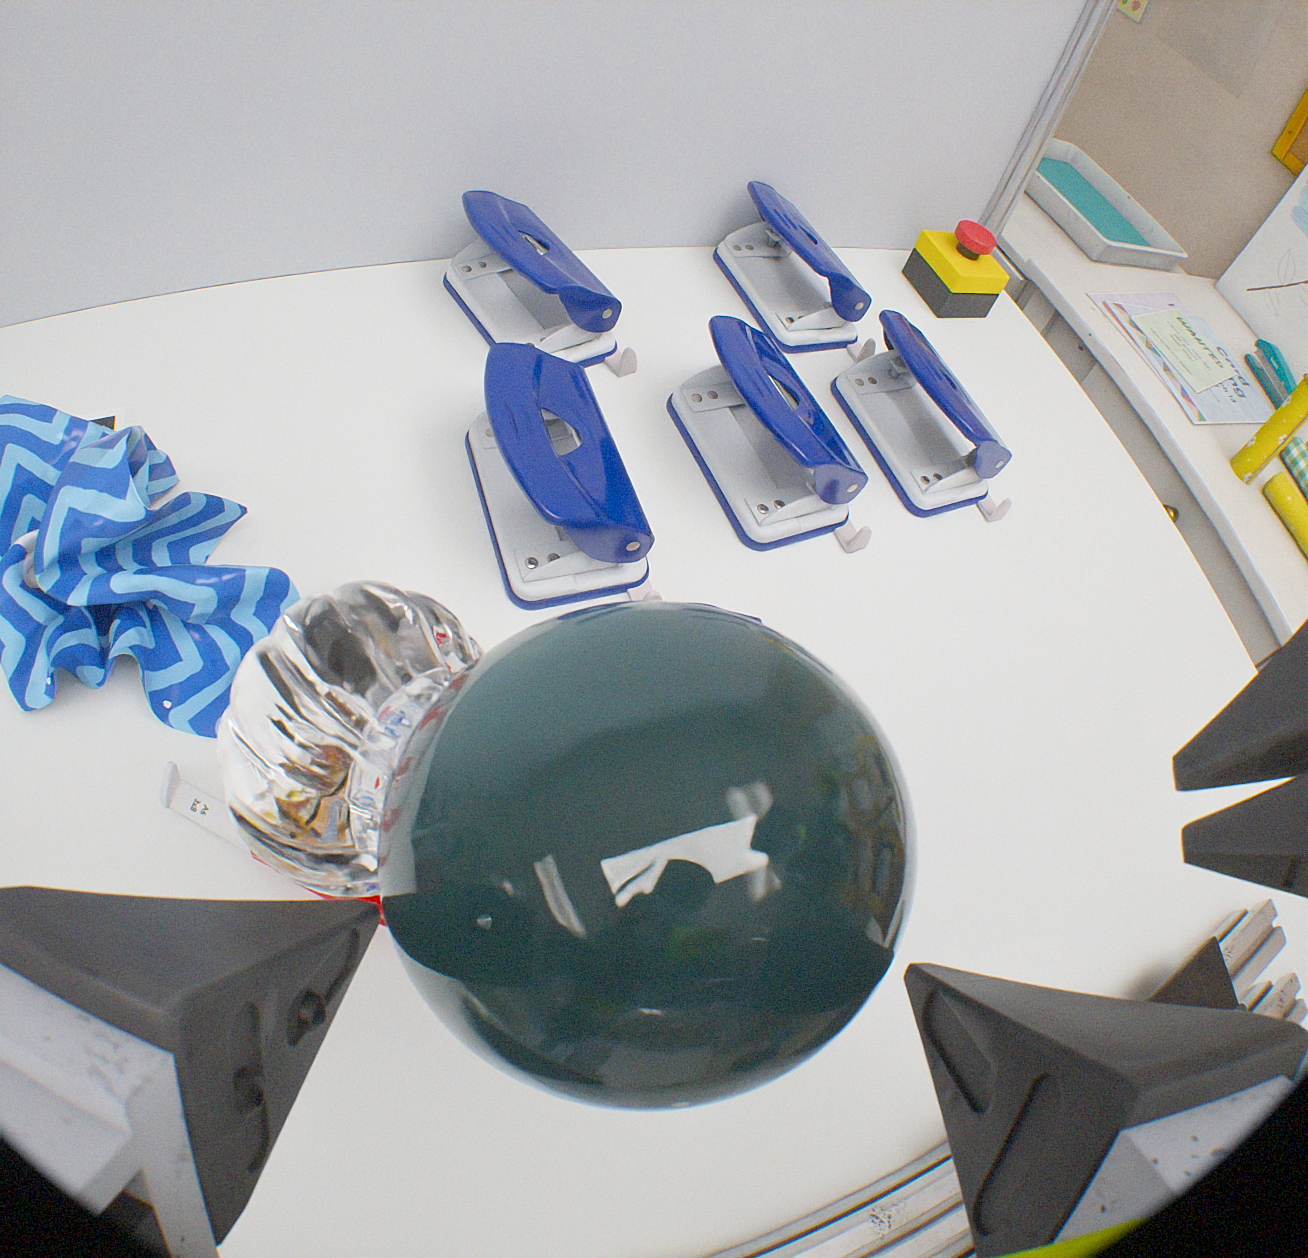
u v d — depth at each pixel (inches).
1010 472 22.71
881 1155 10.68
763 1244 8.98
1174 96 44.38
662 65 20.11
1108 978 13.36
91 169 16.29
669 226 25.23
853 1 19.59
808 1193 10.10
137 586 12.59
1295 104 34.44
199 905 2.87
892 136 24.43
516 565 16.75
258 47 15.78
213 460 17.48
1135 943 13.95
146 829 12.16
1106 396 33.71
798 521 19.16
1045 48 22.30
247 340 19.99
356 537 17.09
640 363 22.17
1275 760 2.56
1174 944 13.95
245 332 20.15
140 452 13.43
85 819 11.87
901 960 13.42
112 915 2.28
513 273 22.81
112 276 19.18
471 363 20.95
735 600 18.04
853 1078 11.74
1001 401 24.79
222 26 14.90
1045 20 21.23
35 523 13.94
